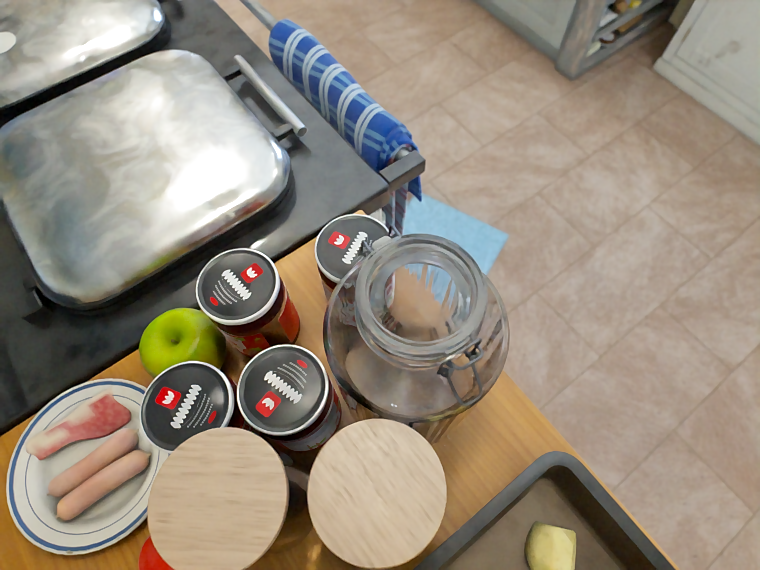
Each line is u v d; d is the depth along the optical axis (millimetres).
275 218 719
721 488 1382
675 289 1660
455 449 560
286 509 349
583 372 1536
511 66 2141
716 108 1995
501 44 2204
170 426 428
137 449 558
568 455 498
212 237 668
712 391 1506
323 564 510
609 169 1887
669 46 2018
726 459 1416
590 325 1604
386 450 363
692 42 1932
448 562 507
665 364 1544
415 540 336
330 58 840
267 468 358
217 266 498
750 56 1796
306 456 558
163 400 438
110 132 716
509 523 524
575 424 1464
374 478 354
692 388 1509
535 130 1976
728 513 1353
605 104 2039
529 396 1502
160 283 667
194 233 653
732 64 1863
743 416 1470
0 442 566
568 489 521
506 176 1874
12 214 662
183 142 707
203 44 887
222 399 439
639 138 1956
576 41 1960
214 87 762
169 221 650
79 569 508
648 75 2114
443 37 2226
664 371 1534
